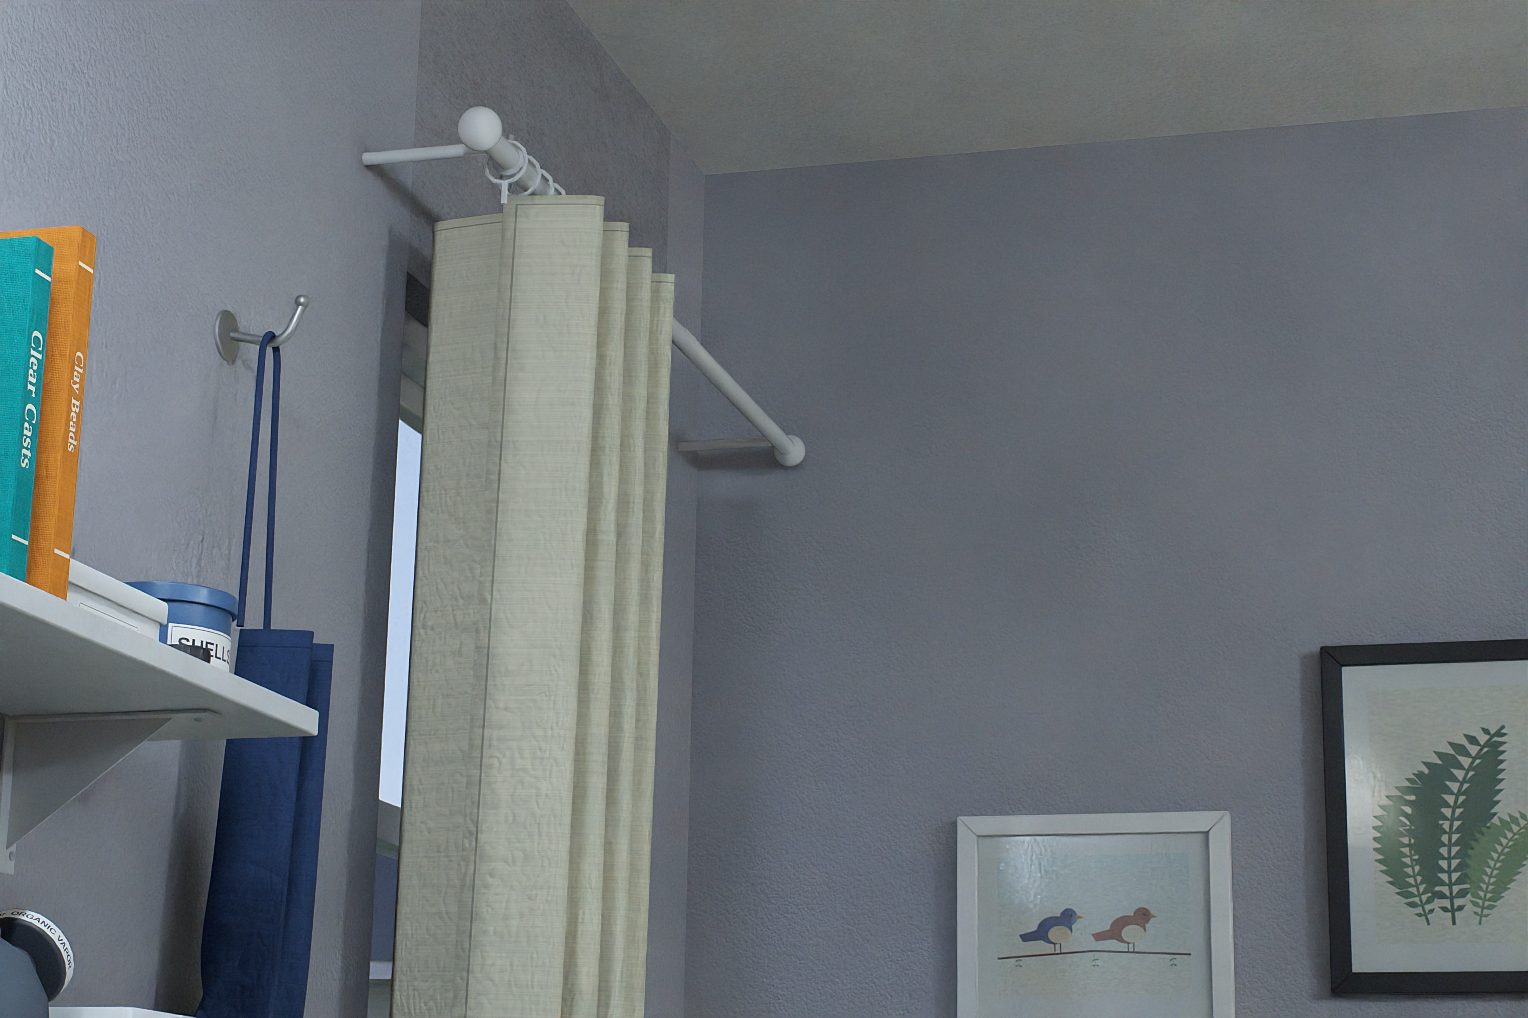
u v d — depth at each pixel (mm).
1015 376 3485
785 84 3377
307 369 2436
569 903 2453
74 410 1686
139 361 2141
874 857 3380
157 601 1857
